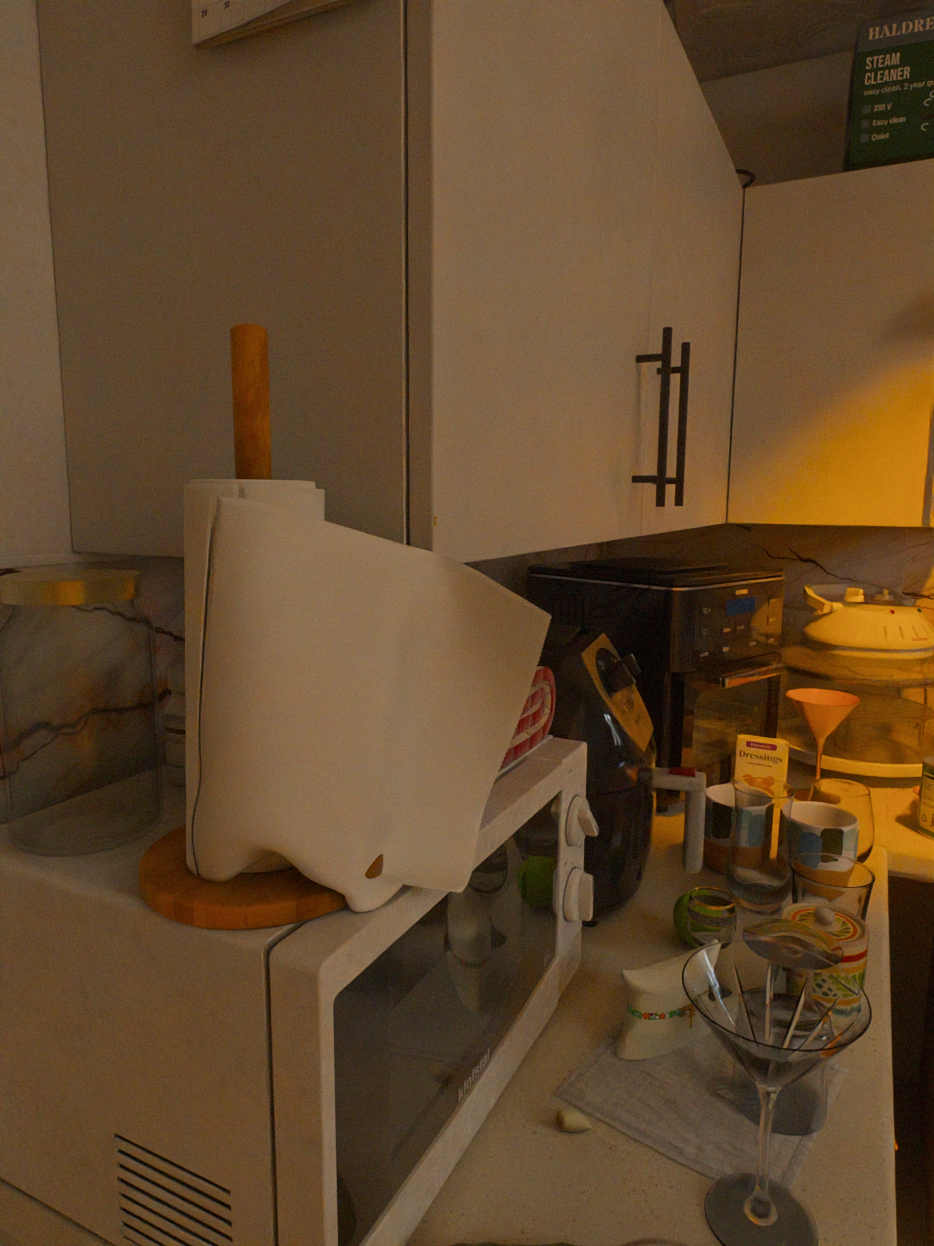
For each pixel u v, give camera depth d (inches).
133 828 22.74
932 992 63.46
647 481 35.01
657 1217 21.98
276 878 18.55
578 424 28.64
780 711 70.68
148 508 23.88
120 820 23.30
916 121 52.11
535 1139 24.62
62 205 23.84
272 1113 17.62
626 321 32.91
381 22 18.59
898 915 67.30
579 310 27.89
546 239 24.82
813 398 54.70
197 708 18.06
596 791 34.55
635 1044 27.94
